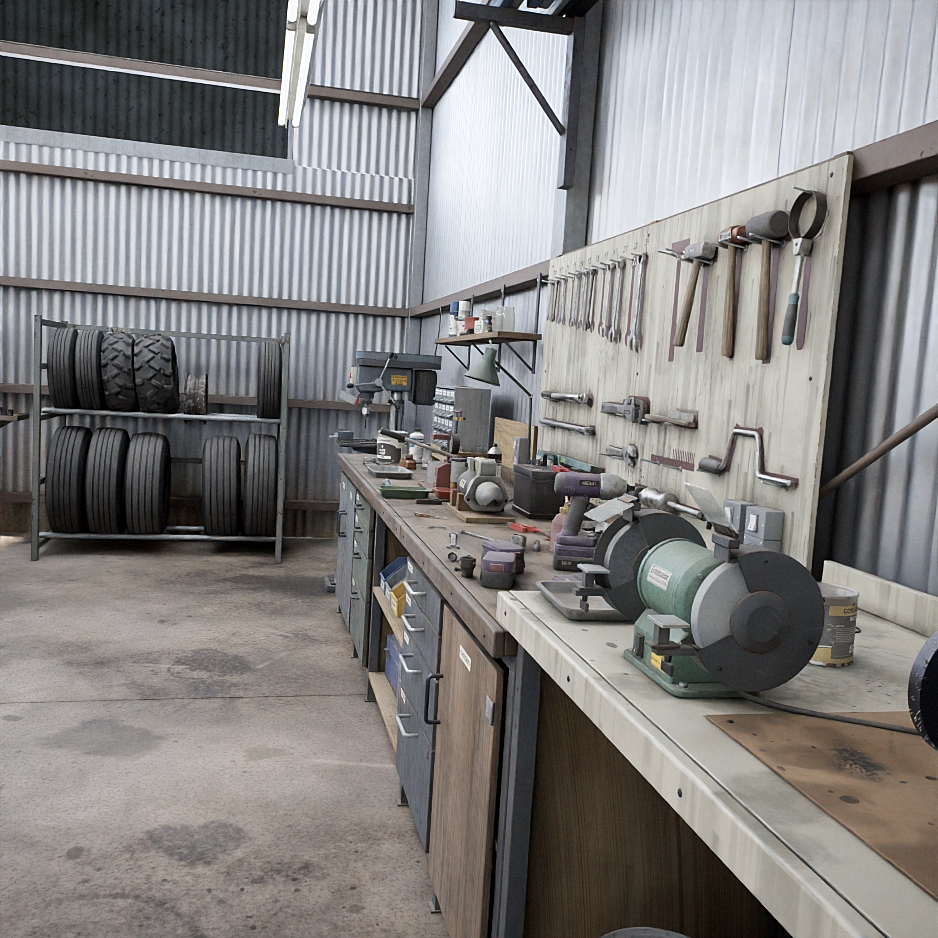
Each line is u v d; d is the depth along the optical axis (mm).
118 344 6385
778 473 2078
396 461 4877
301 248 7352
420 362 5836
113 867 2574
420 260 7413
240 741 3461
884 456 1959
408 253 7553
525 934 1897
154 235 7104
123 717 3628
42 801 2925
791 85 2341
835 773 1003
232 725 3608
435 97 7010
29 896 2422
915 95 1906
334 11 7212
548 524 3143
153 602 5336
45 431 7079
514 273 4418
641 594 1354
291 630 4937
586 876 1914
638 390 2852
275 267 7329
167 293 7068
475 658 2011
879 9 2032
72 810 2878
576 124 3589
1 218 6858
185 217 7144
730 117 2636
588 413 3272
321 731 3599
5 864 2564
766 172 2434
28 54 6691
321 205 7345
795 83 2334
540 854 1885
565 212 3716
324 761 3329
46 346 7017
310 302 7309
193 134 7083
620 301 3021
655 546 1357
